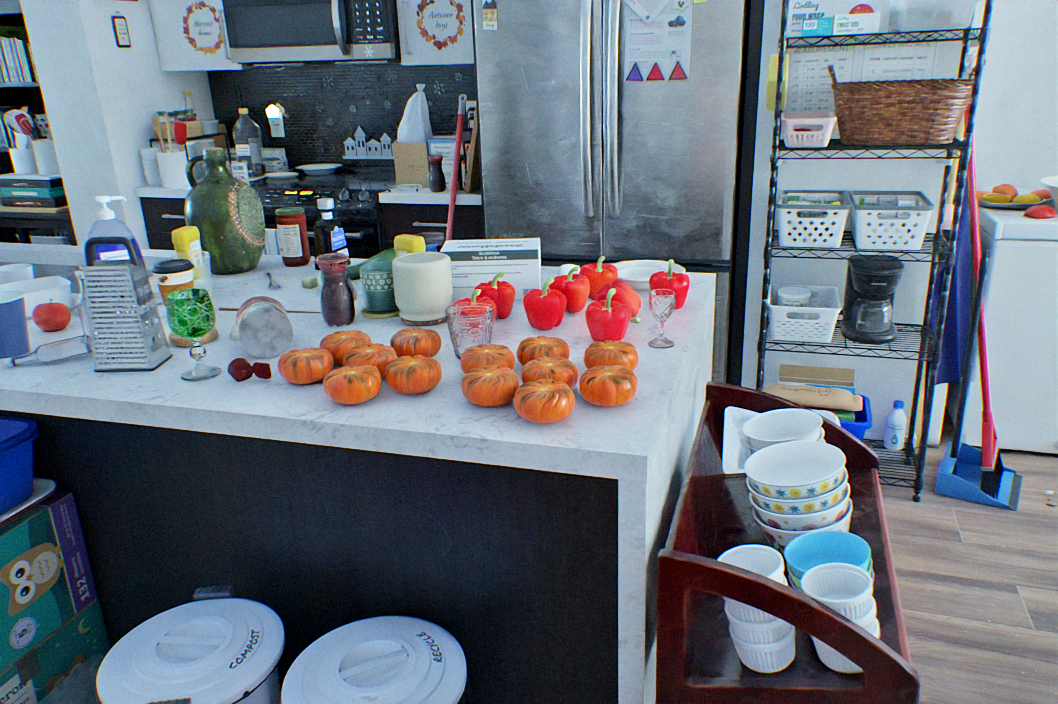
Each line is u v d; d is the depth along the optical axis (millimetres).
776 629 1149
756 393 1659
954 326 2903
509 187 3077
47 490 1826
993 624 2180
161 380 1460
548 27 2845
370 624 1639
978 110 3214
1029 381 2927
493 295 1680
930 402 2631
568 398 1222
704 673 1202
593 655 1605
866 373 2952
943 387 2999
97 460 1826
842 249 2837
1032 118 3173
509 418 1258
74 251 2482
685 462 1623
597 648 1597
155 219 3764
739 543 1497
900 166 2701
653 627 1315
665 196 2918
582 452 1155
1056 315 2833
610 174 2896
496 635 1661
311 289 1995
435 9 3365
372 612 1739
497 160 3057
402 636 1583
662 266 1969
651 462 1169
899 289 2826
